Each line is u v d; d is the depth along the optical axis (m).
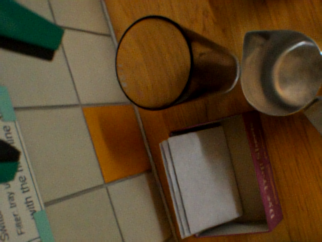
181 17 0.490
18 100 0.386
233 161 0.482
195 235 0.471
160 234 0.523
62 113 0.430
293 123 0.441
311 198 0.445
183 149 0.455
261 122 0.460
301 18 0.419
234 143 0.478
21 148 0.372
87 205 0.426
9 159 0.060
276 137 0.454
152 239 0.506
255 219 0.480
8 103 0.372
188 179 0.456
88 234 0.417
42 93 0.414
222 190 0.474
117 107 0.515
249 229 0.447
